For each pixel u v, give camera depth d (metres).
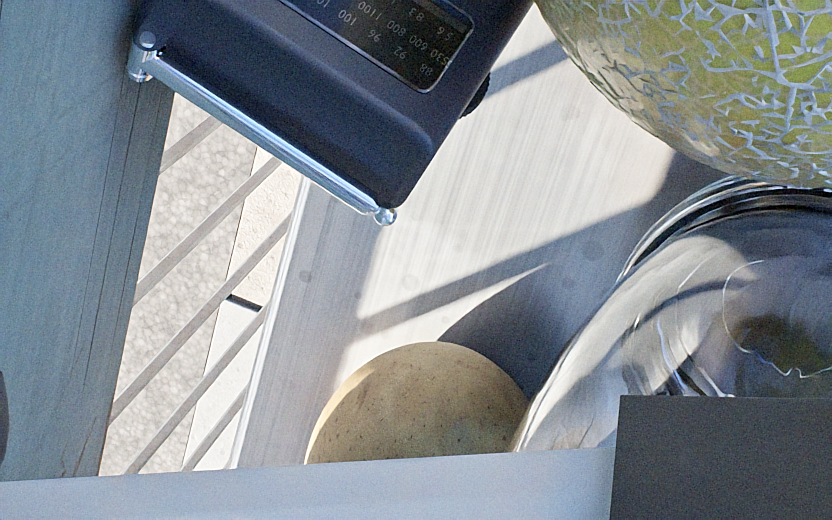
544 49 0.385
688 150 0.271
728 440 0.066
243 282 1.506
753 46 0.231
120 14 0.286
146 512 0.066
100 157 0.305
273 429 0.463
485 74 0.294
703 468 0.062
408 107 0.278
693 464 0.063
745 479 0.061
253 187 0.831
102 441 0.383
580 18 0.256
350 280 0.432
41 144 0.273
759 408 0.070
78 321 0.330
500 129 0.398
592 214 0.400
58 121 0.276
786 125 0.243
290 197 1.447
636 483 0.061
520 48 0.386
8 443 0.316
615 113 0.386
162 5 0.282
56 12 0.258
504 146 0.400
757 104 0.241
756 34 0.229
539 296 0.416
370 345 0.439
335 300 0.436
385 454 0.388
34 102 0.263
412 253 0.422
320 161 0.290
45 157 0.277
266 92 0.288
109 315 0.349
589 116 0.389
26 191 0.274
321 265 0.433
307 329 0.444
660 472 0.062
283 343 0.448
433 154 0.280
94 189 0.308
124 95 0.305
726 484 0.060
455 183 0.409
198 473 0.070
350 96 0.276
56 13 0.258
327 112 0.283
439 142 0.281
